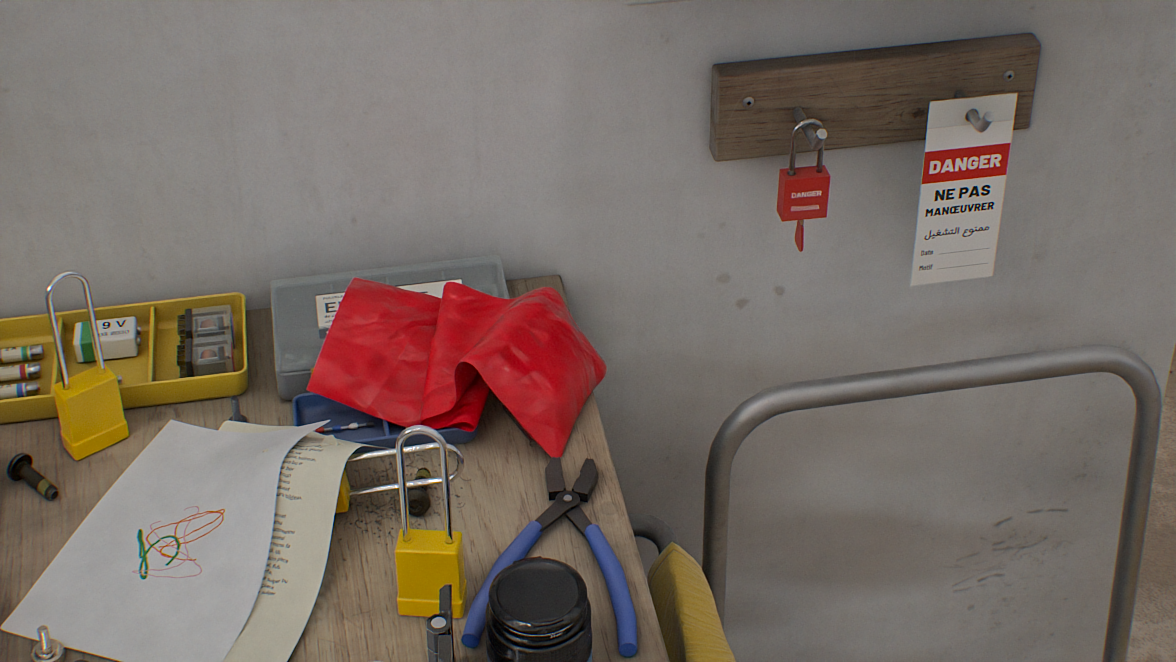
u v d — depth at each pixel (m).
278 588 1.131
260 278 1.372
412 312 1.303
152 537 1.175
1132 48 1.405
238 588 1.131
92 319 1.207
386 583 1.142
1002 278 1.504
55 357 1.301
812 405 1.436
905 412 1.564
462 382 1.226
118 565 1.155
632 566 1.152
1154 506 2.520
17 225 1.310
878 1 1.342
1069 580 1.716
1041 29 1.381
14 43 1.236
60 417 1.234
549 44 1.311
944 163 1.368
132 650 1.095
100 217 1.319
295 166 1.326
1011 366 1.456
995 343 1.541
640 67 1.335
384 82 1.303
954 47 1.359
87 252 1.333
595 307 1.444
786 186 1.344
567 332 1.279
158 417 1.277
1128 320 1.555
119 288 1.354
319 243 1.365
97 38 1.245
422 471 1.212
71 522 1.190
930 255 1.412
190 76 1.273
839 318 1.495
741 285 1.459
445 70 1.307
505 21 1.295
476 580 1.143
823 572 1.650
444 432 1.238
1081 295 1.530
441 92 1.316
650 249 1.424
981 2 1.358
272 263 1.367
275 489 1.150
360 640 1.103
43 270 1.334
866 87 1.355
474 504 1.201
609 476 1.222
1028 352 1.471
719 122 1.348
